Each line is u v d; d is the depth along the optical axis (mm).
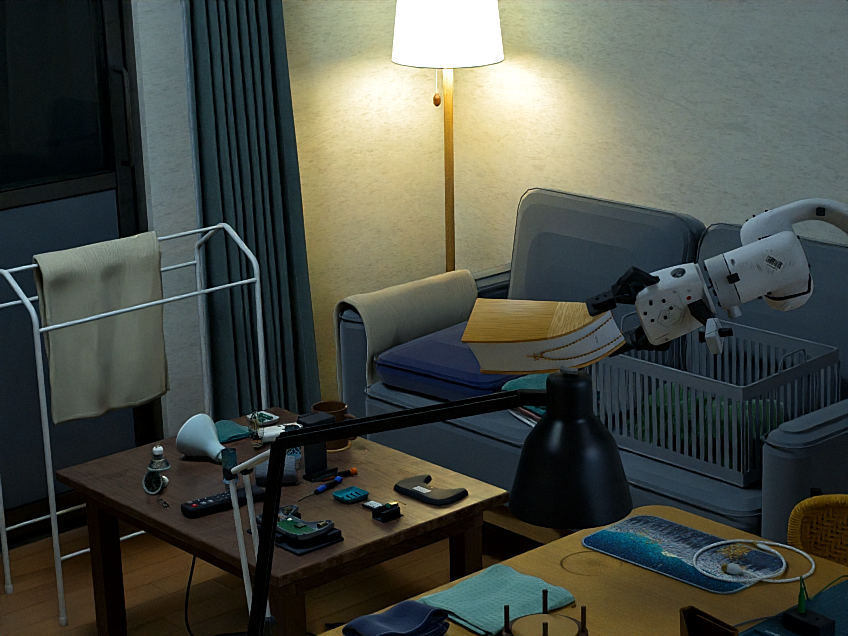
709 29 4613
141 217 4794
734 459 3842
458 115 5381
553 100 5076
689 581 2629
